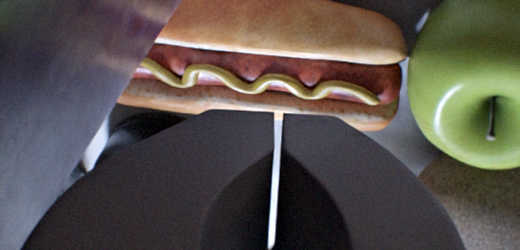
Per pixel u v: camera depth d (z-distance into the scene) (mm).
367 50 302
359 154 125
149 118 409
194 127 135
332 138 133
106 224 97
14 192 130
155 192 106
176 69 328
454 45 273
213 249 109
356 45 303
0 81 112
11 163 125
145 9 181
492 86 269
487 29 268
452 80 271
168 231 96
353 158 123
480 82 268
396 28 310
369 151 127
